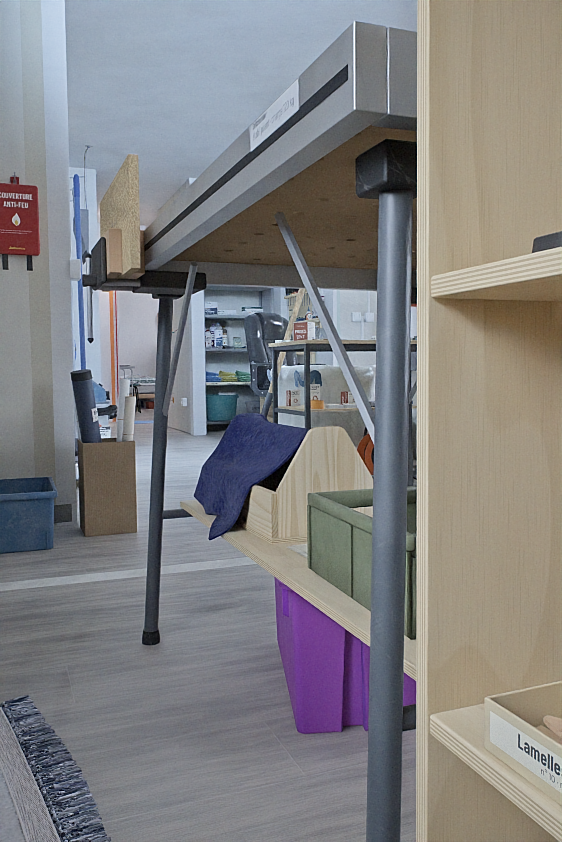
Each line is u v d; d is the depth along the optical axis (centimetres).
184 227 109.5
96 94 489.2
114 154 624.0
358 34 56.8
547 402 54.1
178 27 395.3
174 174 689.2
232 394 755.1
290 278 176.5
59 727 128.5
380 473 66.2
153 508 164.2
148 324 1414.0
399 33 58.1
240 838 97.4
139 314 1406.8
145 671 152.2
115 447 279.6
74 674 151.1
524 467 53.7
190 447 602.8
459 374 51.2
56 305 293.8
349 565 93.4
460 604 52.4
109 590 209.1
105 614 188.4
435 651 51.8
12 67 283.1
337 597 95.9
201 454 550.9
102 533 279.7
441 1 49.1
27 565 237.3
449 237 50.3
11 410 289.9
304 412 366.7
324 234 136.3
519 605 54.3
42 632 175.8
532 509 54.2
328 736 124.3
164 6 372.5
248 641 168.5
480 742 47.8
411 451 186.6
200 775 112.7
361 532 90.4
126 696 140.5
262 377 552.5
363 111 57.5
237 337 766.9
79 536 278.7
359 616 88.5
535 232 52.9
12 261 287.0
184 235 109.7
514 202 52.1
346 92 58.2
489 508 52.8
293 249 88.1
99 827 98.8
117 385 924.0
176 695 140.7
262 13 380.9
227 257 162.5
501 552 53.4
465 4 49.8
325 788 108.9
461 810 53.4
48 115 288.8
